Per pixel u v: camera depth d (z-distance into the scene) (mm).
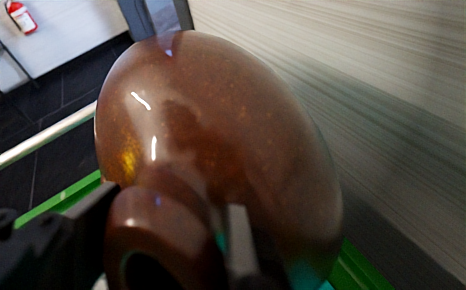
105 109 125
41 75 1869
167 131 93
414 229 207
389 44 156
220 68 103
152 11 1719
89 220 71
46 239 55
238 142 83
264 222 74
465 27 119
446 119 146
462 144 144
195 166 83
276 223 74
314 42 213
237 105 90
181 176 81
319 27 201
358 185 248
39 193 1042
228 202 77
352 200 269
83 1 1749
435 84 143
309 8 201
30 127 1468
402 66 155
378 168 213
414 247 217
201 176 81
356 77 190
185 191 75
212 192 78
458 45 125
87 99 1492
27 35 1545
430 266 210
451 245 182
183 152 86
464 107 135
